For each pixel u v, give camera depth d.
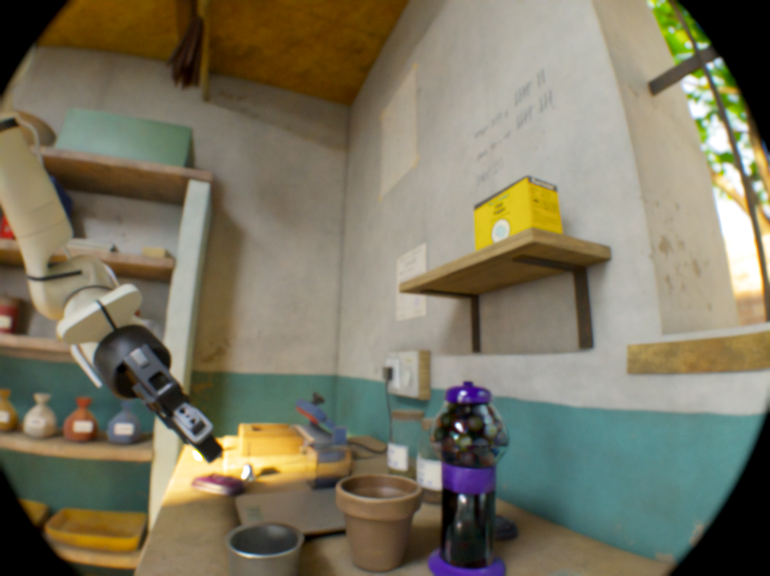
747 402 0.331
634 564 0.386
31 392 1.277
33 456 1.228
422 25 1.271
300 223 1.863
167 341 1.258
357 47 1.687
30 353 1.304
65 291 0.435
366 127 1.774
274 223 1.811
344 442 0.903
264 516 0.526
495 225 0.604
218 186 1.739
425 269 1.061
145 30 1.535
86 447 1.077
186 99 1.754
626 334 0.493
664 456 0.415
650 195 0.499
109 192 1.503
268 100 1.928
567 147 0.626
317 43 1.665
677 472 0.395
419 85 1.244
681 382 0.412
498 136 0.814
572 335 0.581
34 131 0.397
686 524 0.364
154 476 1.154
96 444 1.133
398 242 1.268
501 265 0.578
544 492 0.586
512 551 0.462
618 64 0.553
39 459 1.236
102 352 0.361
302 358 1.735
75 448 1.060
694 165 0.596
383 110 1.560
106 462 1.341
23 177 0.369
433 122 1.119
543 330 0.640
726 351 0.364
